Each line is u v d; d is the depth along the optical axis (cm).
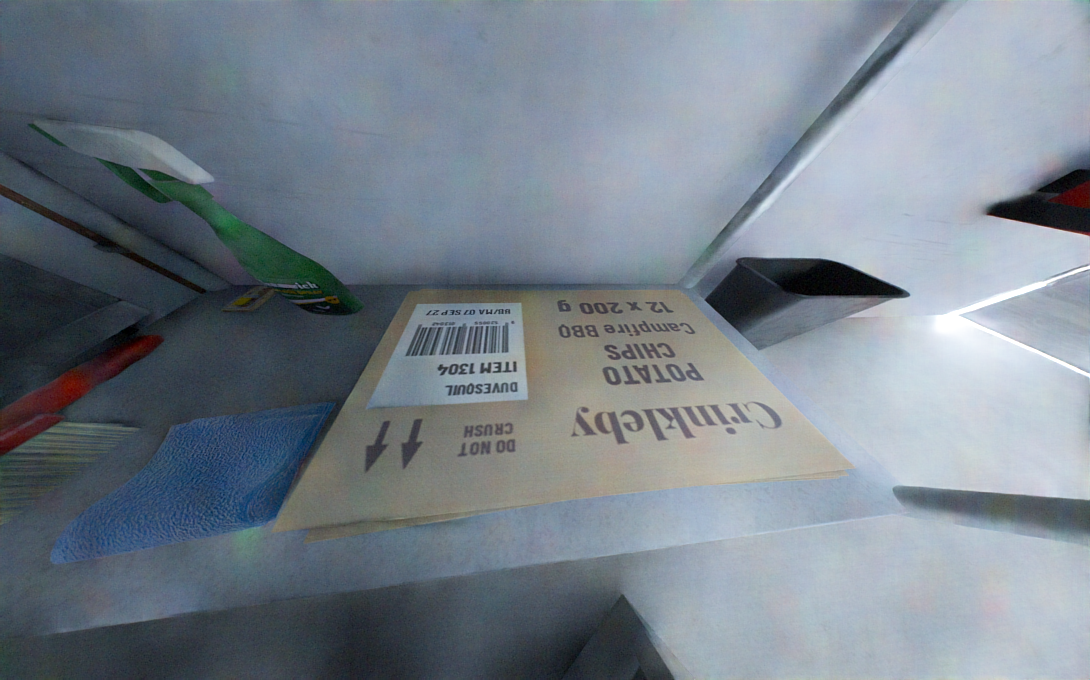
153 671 24.9
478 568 18.1
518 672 26.1
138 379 28.2
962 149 34.4
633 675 19.4
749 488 23.3
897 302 76.0
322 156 29.2
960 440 50.2
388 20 20.7
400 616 28.5
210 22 20.1
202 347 32.3
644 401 26.4
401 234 39.8
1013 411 56.8
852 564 34.4
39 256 38.2
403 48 22.1
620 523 20.6
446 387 26.3
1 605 15.5
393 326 33.2
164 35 20.5
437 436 22.3
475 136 28.6
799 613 30.5
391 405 24.3
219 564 17.5
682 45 23.3
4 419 18.6
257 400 27.1
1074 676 28.0
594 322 36.5
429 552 18.6
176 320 35.9
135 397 26.6
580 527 20.3
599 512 21.1
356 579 17.3
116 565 17.1
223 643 26.4
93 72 22.0
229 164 29.2
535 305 38.9
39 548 17.5
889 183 38.4
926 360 68.7
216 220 24.3
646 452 22.3
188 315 36.9
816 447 23.6
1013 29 24.1
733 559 34.1
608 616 29.1
